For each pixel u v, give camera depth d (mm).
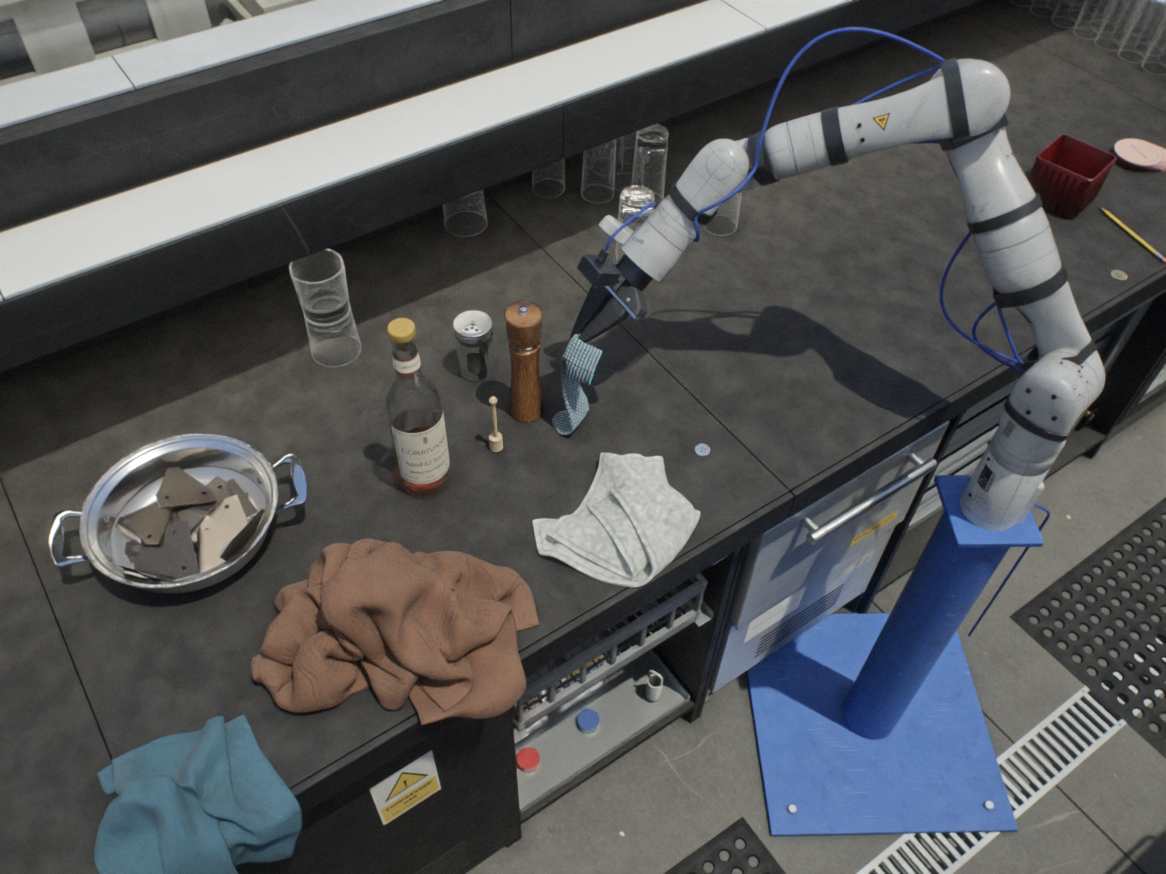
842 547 1913
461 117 1481
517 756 1996
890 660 1914
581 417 1510
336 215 1409
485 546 1381
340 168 1391
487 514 1417
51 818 1129
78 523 1393
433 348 1632
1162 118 2129
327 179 1374
